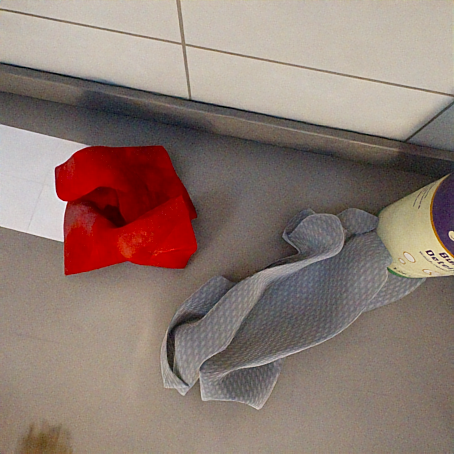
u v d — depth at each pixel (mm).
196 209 439
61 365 406
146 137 455
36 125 457
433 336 415
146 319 415
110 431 394
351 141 404
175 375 371
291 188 445
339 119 390
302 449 392
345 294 380
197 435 394
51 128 456
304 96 362
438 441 395
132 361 407
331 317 380
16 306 417
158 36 319
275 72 335
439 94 318
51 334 411
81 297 419
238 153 453
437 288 425
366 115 372
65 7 307
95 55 367
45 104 462
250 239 433
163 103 410
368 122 384
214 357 367
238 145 455
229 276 425
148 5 286
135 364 406
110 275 424
